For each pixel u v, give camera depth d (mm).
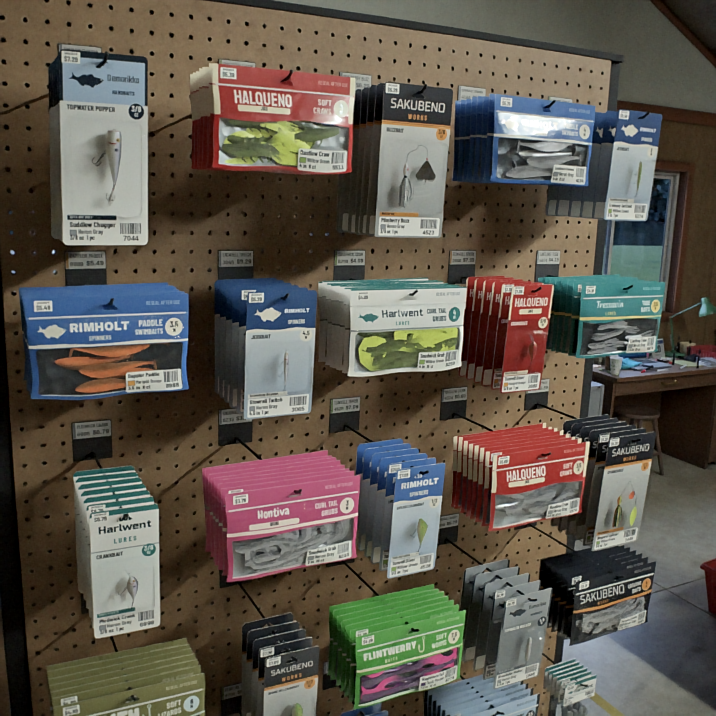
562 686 1337
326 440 1225
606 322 1184
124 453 1084
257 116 882
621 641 3283
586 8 4846
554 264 1357
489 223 1280
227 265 1095
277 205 1111
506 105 1034
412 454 1074
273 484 955
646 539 4308
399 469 1013
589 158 1114
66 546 1073
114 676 940
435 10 4385
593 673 3051
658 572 3919
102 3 955
